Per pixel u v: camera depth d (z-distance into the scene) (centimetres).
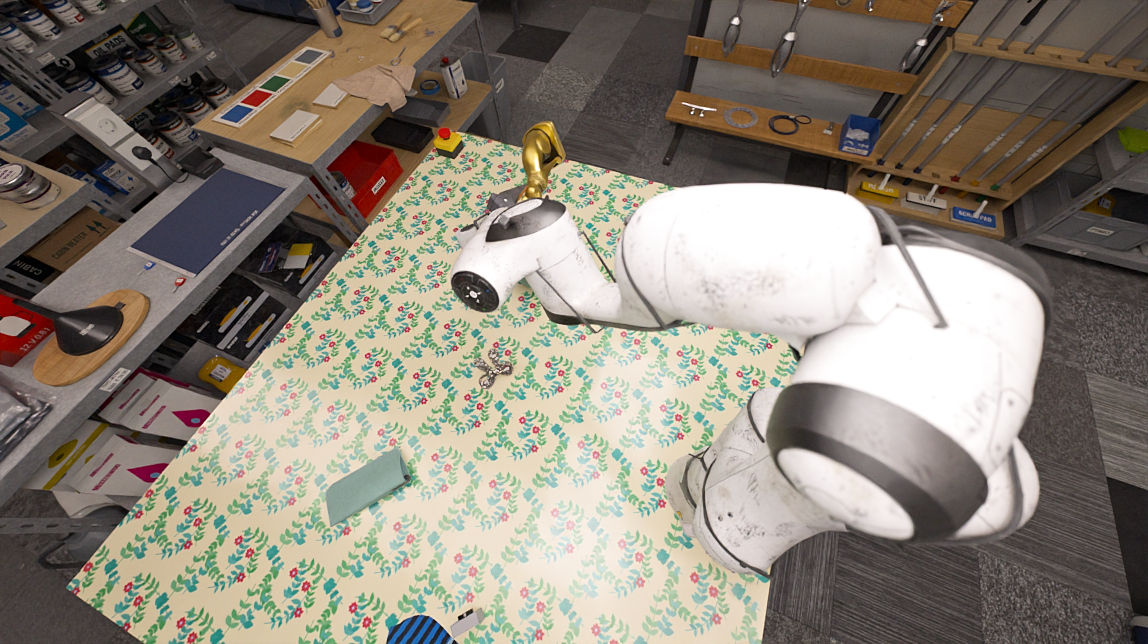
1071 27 166.7
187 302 114.9
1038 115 194.9
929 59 190.1
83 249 146.5
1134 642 136.6
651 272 29.4
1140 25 159.1
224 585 76.9
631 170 256.3
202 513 83.3
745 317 25.3
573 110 288.1
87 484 109.0
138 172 129.8
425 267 112.1
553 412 91.0
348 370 97.8
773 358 95.4
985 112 199.7
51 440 97.1
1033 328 21.8
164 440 141.8
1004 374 19.8
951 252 24.2
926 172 227.7
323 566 77.9
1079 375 181.9
